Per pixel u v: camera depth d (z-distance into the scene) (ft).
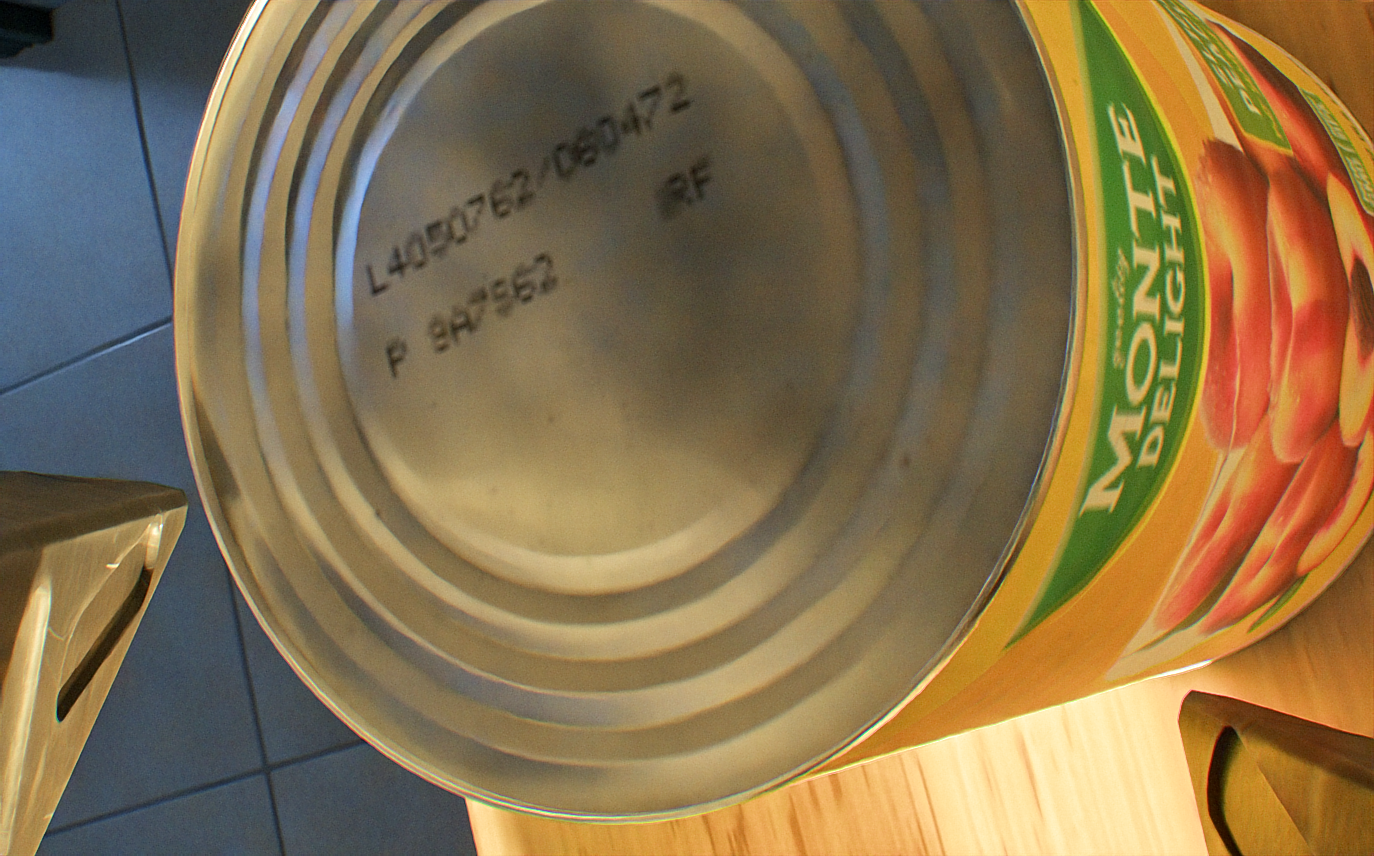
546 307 0.515
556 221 0.516
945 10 0.472
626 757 0.489
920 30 0.475
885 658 0.460
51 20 5.119
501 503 0.514
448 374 0.527
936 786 0.797
